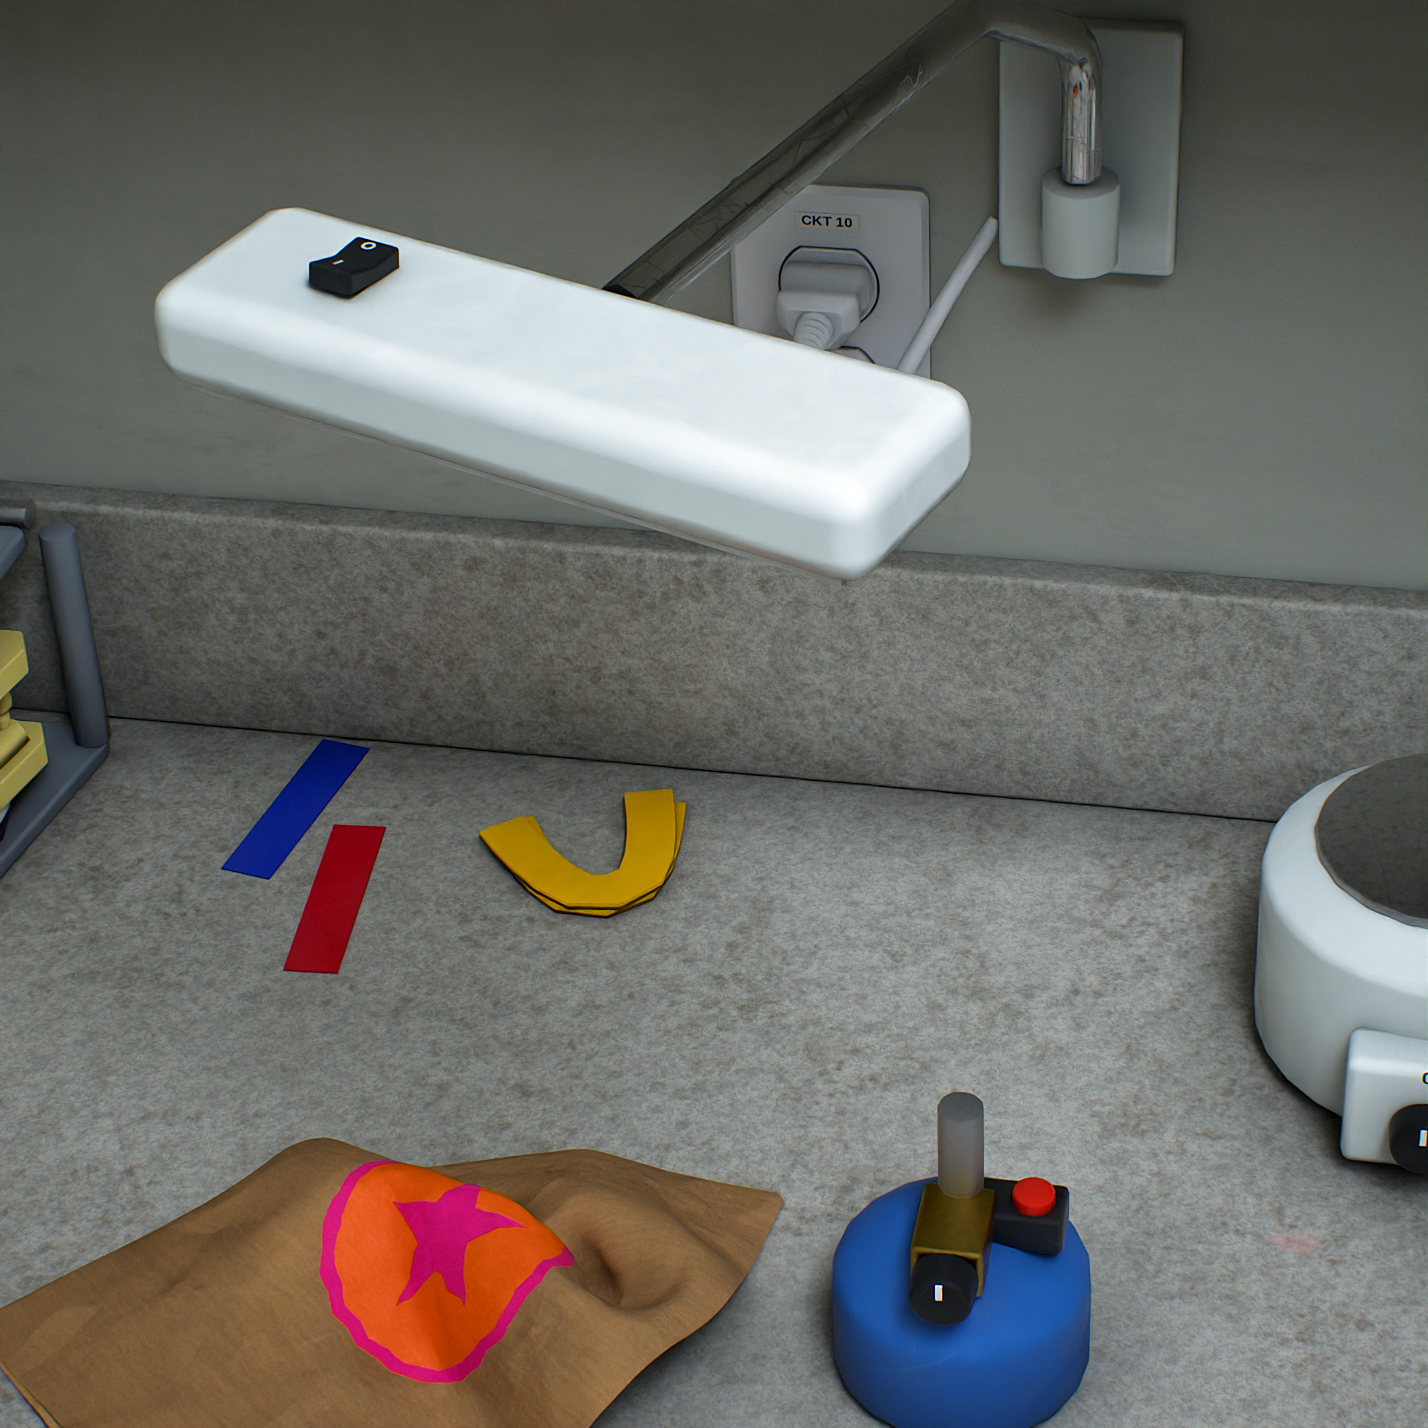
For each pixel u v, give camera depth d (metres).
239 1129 1.237
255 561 1.373
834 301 1.241
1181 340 1.257
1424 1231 1.174
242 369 0.950
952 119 1.225
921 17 1.205
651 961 1.300
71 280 1.336
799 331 1.235
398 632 1.379
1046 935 1.302
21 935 1.327
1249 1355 1.133
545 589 1.353
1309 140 1.203
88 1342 1.154
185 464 1.375
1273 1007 1.218
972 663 1.333
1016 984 1.281
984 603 1.316
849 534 0.869
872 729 1.360
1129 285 1.248
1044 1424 1.114
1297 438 1.270
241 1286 1.152
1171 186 1.208
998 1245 1.094
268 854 1.359
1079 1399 1.121
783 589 1.331
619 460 0.894
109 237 1.322
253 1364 1.134
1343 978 1.174
